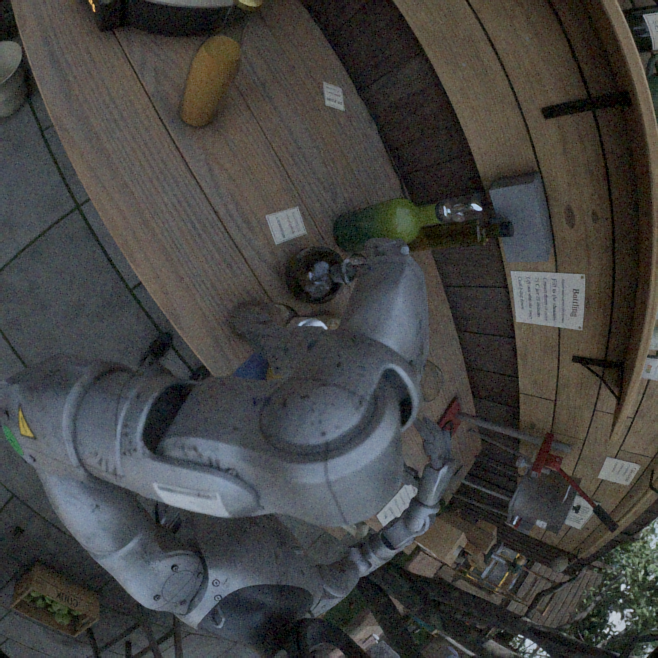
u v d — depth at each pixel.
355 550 0.451
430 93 0.501
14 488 0.637
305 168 0.485
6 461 0.630
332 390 0.089
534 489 0.694
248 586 0.201
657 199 0.185
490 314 0.823
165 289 0.372
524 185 0.395
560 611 1.868
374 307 0.133
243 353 0.456
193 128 0.354
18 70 0.342
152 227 0.348
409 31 0.405
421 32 0.365
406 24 0.394
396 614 1.756
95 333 0.914
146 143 0.317
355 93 0.534
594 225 0.393
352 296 0.147
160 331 1.090
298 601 0.227
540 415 0.827
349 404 0.085
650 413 0.446
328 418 0.081
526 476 0.747
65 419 0.081
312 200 0.503
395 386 0.127
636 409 0.486
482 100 0.404
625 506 0.634
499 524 1.931
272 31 0.389
